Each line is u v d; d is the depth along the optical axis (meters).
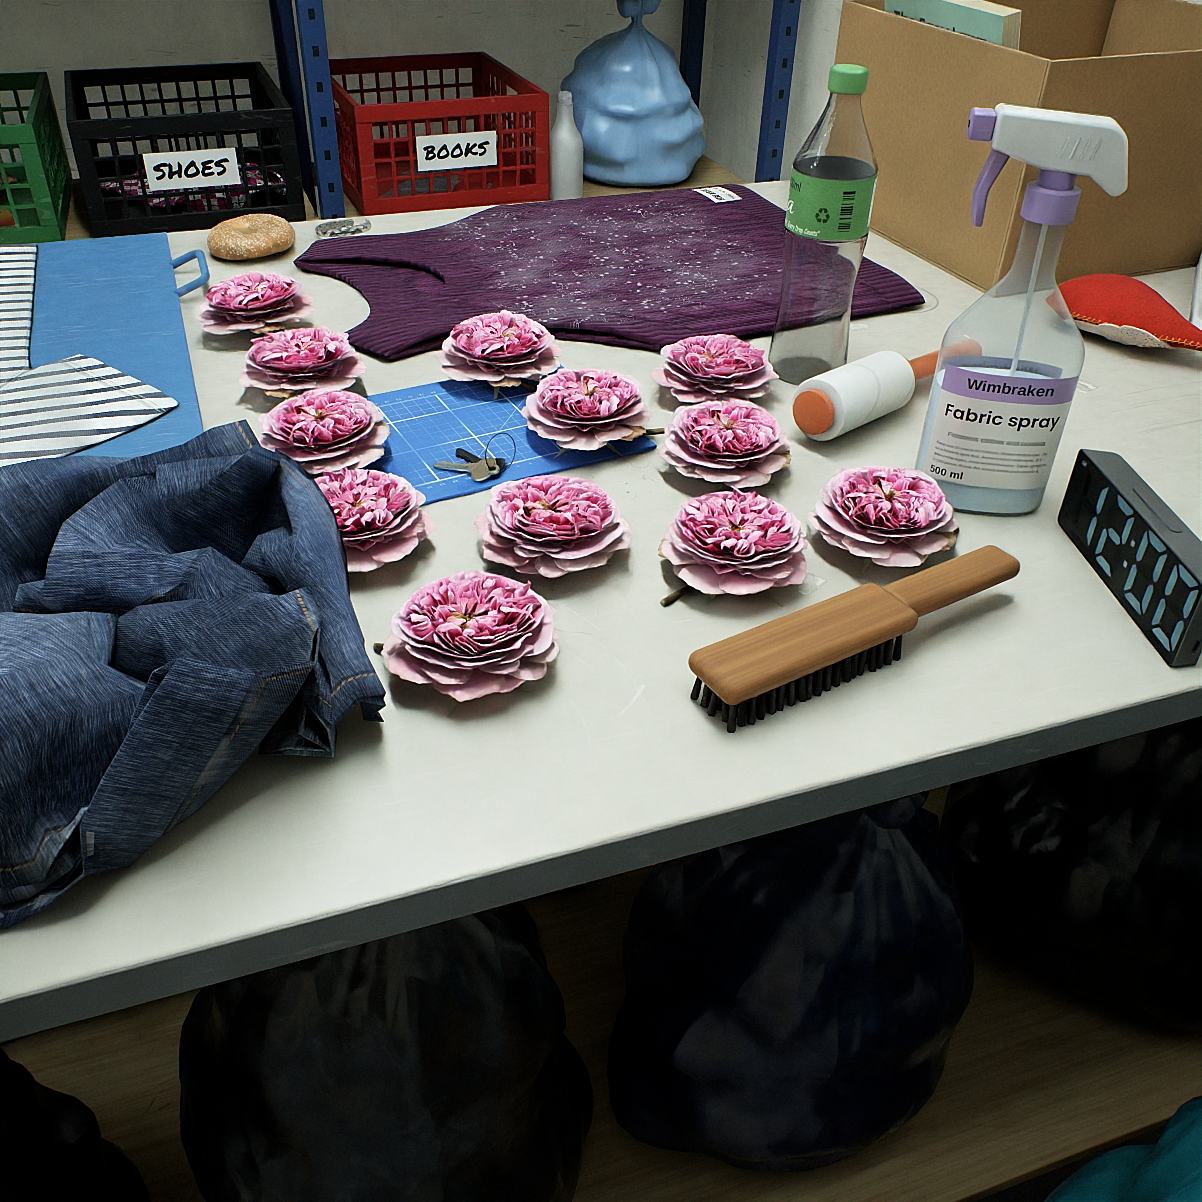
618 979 1.260
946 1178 1.090
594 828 0.559
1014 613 0.713
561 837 0.554
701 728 0.620
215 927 0.506
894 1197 1.074
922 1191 1.079
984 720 0.631
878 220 1.288
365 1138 0.816
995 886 1.228
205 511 0.625
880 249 1.257
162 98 2.204
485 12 2.366
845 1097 1.003
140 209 2.073
